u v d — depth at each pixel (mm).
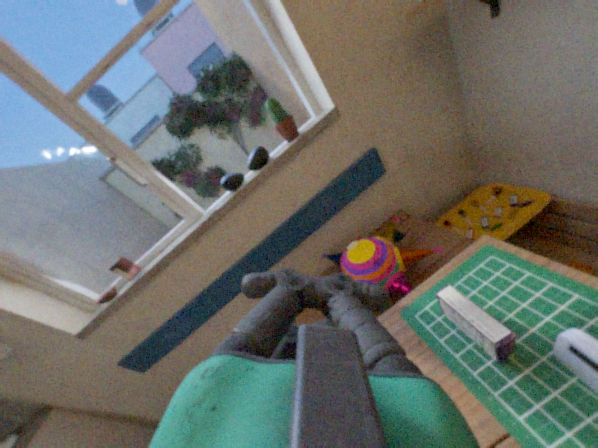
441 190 969
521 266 305
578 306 243
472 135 862
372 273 609
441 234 727
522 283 291
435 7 628
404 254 626
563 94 555
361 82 662
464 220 889
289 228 791
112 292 752
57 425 832
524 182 814
